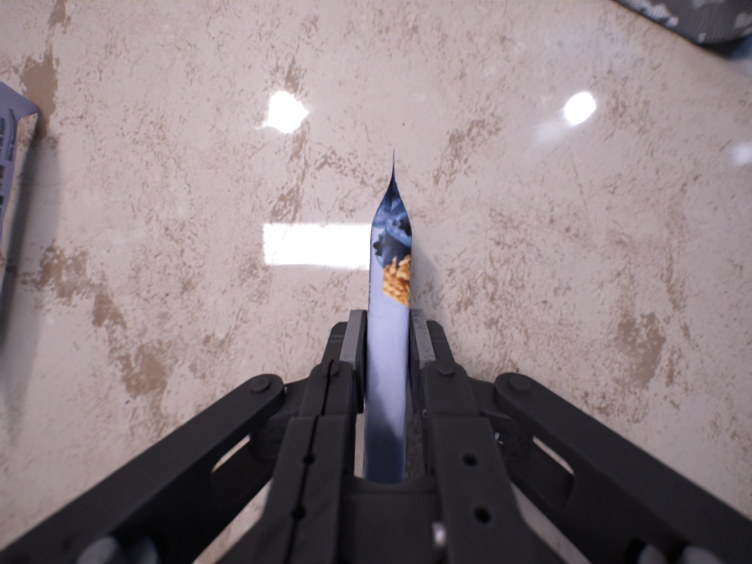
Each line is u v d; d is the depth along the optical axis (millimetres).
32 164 171
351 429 87
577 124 156
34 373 165
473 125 159
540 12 160
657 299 151
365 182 161
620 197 154
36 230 169
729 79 154
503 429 75
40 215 169
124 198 167
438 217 158
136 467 58
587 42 158
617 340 151
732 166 152
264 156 164
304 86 165
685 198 152
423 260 157
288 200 162
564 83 158
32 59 173
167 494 55
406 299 104
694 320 149
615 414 149
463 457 54
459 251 157
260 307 161
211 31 169
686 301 150
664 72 155
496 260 155
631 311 151
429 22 163
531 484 72
